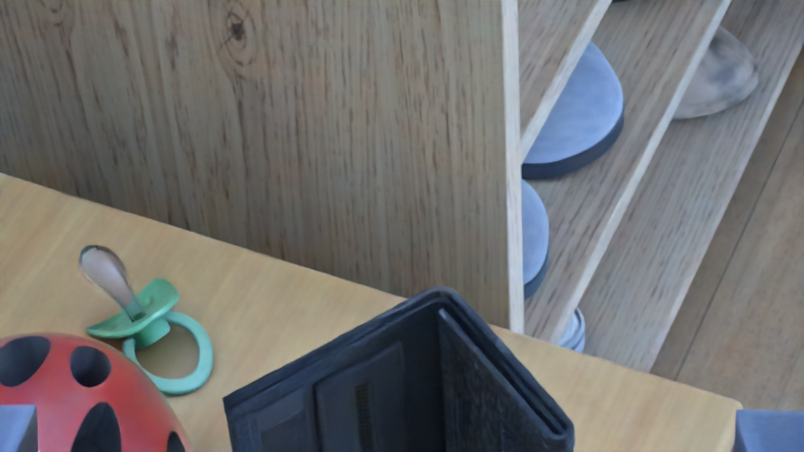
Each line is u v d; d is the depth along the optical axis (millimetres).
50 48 1117
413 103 1035
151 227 1077
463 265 1101
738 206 1574
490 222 1070
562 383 1004
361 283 1144
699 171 1534
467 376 875
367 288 1046
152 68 1095
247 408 854
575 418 991
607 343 1445
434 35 998
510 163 1042
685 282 1475
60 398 878
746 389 1473
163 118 1118
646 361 1434
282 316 1037
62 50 1114
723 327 1507
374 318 869
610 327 1453
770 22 1621
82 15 1089
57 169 1185
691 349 1497
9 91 1155
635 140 1311
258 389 854
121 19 1079
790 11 1627
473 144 1037
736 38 1613
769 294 1522
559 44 1109
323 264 1147
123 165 1159
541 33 1115
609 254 1492
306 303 1041
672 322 1472
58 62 1122
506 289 1100
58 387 882
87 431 895
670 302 1463
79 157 1170
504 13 973
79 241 1073
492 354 859
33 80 1141
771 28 1617
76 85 1129
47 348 916
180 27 1065
